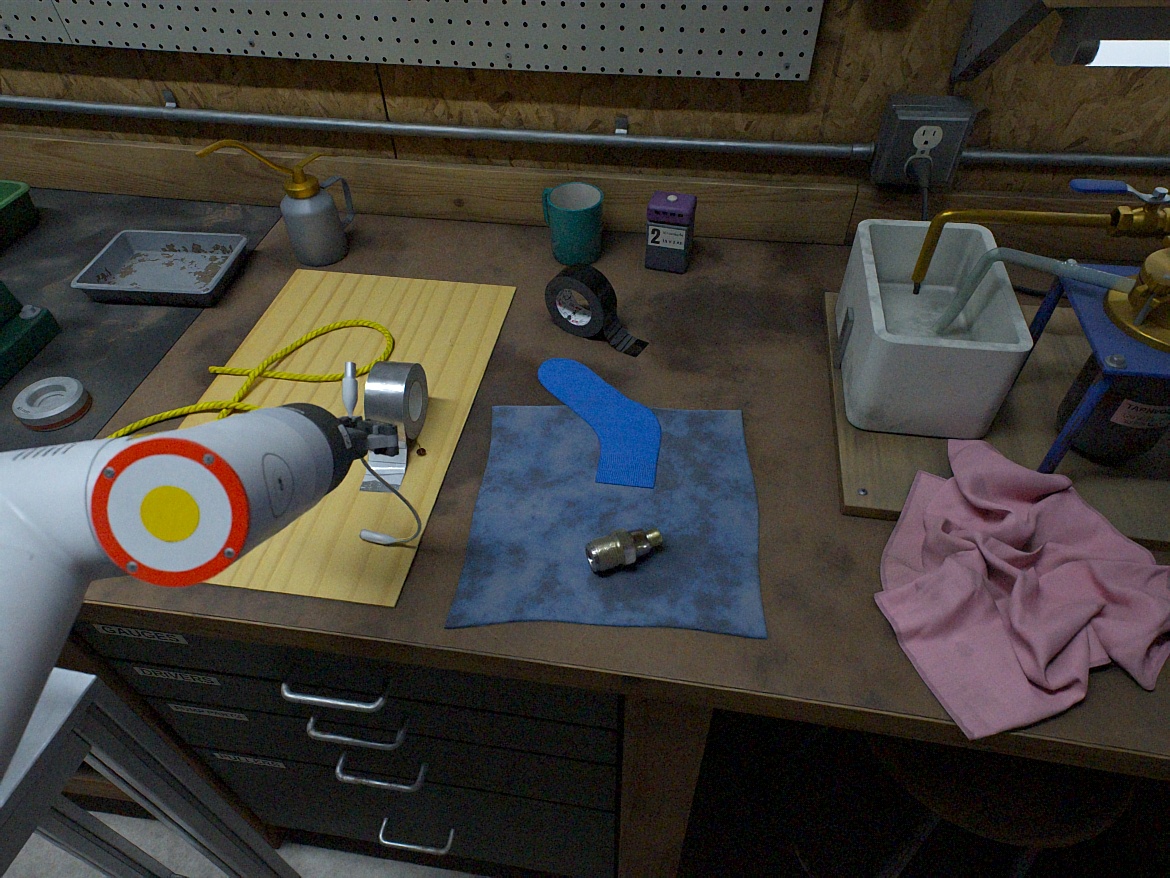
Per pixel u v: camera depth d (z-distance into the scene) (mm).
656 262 1114
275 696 924
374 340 1021
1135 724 647
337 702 819
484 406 932
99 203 1293
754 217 1147
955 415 823
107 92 1202
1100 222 796
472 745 938
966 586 693
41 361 1009
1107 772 889
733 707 695
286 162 1211
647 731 807
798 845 1220
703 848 1418
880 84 1009
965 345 762
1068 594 721
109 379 981
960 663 680
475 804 1097
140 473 393
